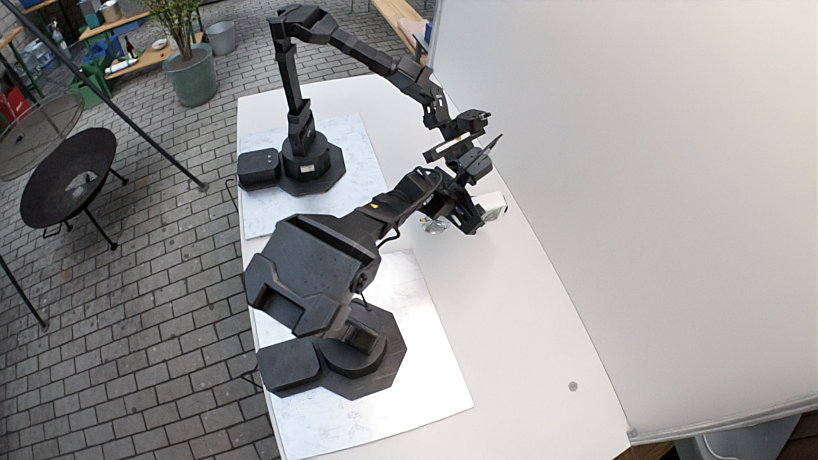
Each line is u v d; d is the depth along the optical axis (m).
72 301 1.286
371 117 1.099
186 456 1.055
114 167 1.801
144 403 1.131
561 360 0.733
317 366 0.612
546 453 0.613
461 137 1.094
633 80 0.503
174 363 1.264
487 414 0.655
